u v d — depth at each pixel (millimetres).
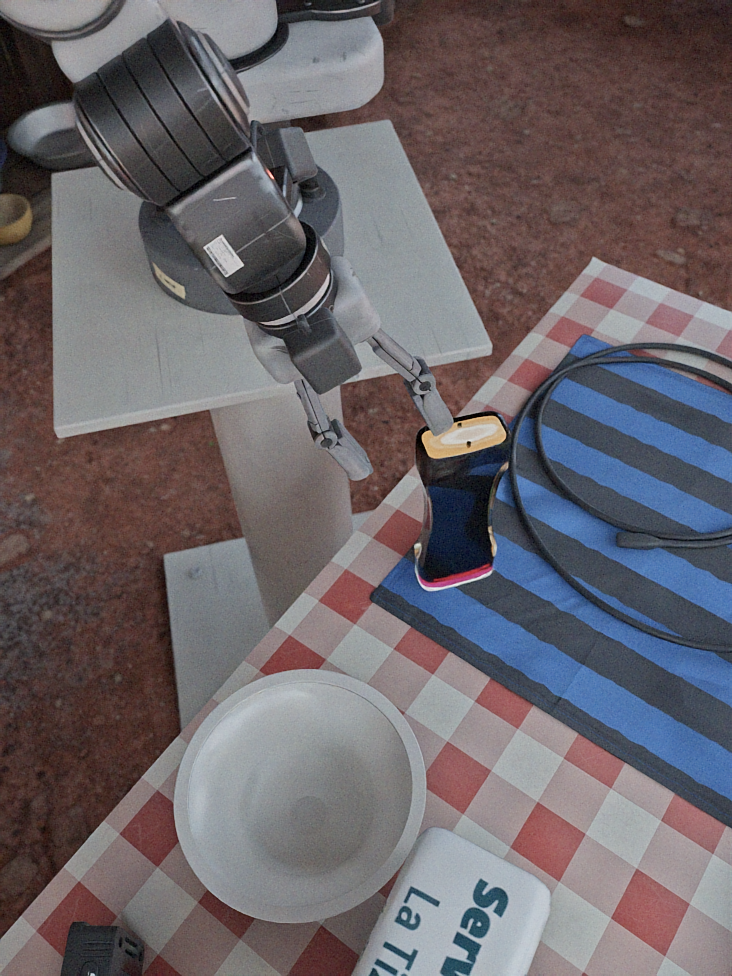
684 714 515
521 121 2256
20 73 2039
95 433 1657
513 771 499
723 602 559
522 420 653
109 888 469
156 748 1277
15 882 1169
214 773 465
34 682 1351
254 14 575
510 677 533
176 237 704
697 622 551
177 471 1594
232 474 947
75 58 282
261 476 913
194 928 455
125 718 1308
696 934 445
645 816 481
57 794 1244
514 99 2310
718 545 580
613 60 2432
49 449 1637
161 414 657
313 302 359
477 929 337
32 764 1273
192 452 1620
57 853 1188
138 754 1274
